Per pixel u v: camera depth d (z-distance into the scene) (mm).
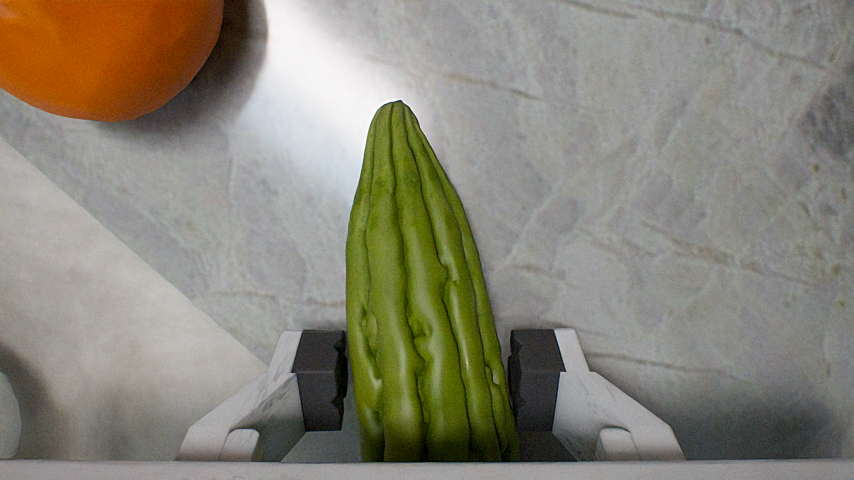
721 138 155
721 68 153
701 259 158
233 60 153
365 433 131
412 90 154
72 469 96
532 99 154
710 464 95
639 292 159
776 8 152
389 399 126
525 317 160
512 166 156
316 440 164
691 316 160
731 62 153
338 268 158
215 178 156
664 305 159
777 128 155
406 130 140
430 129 155
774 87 154
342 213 157
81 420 163
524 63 153
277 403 124
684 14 152
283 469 96
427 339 125
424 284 126
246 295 159
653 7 152
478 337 130
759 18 152
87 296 160
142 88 123
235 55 153
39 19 105
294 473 95
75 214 158
